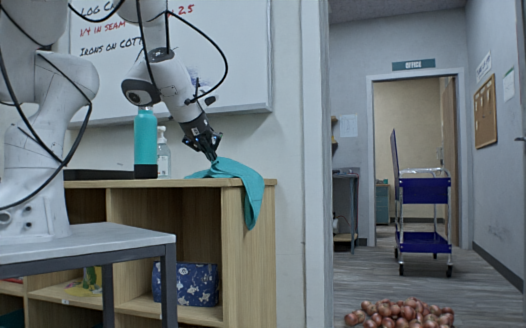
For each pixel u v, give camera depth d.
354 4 4.116
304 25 1.266
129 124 1.522
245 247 1.046
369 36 4.493
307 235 1.262
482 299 2.367
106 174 1.277
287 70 1.299
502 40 2.785
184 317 0.980
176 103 0.897
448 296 2.464
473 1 3.680
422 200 3.000
